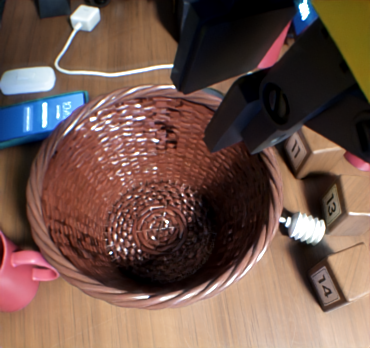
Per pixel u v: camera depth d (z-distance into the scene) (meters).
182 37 0.079
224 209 0.418
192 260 0.420
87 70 0.499
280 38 0.501
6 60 0.482
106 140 0.364
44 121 0.444
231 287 0.437
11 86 0.450
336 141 0.065
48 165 0.312
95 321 0.396
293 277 0.455
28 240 0.408
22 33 0.504
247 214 0.374
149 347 0.399
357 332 0.449
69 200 0.344
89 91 0.487
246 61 0.101
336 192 0.438
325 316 0.447
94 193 0.386
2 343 0.368
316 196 0.498
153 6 0.569
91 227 0.384
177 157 0.417
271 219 0.315
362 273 0.393
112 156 0.384
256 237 0.333
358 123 0.057
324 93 0.053
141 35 0.540
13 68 0.479
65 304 0.395
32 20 0.516
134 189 0.436
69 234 0.331
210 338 0.414
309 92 0.056
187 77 0.093
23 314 0.382
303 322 0.440
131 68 0.513
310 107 0.059
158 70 0.520
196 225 0.438
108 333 0.395
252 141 0.096
